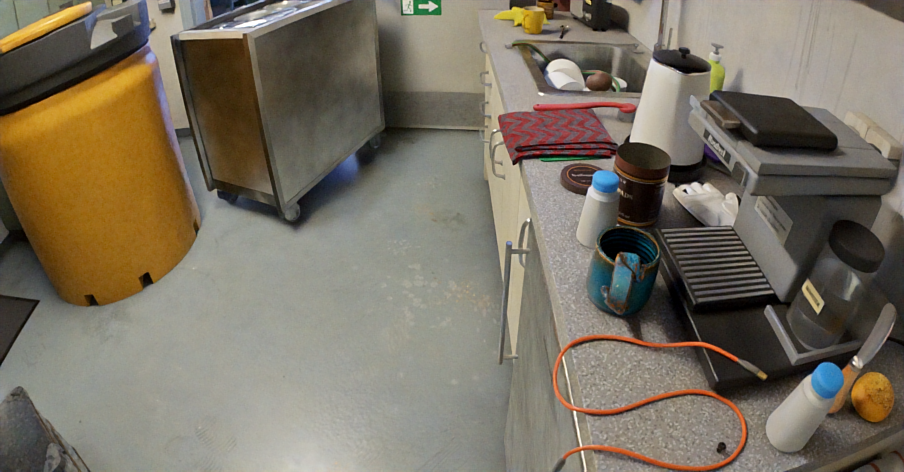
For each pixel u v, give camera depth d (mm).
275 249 2152
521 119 1044
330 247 2163
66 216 1533
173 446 1296
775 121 461
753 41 977
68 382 1432
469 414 1468
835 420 425
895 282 562
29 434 883
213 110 2039
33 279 1911
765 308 554
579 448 459
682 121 814
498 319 1805
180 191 2063
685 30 1336
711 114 487
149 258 1888
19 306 1730
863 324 467
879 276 605
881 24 542
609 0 1300
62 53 1270
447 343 1714
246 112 1954
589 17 1774
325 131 2333
